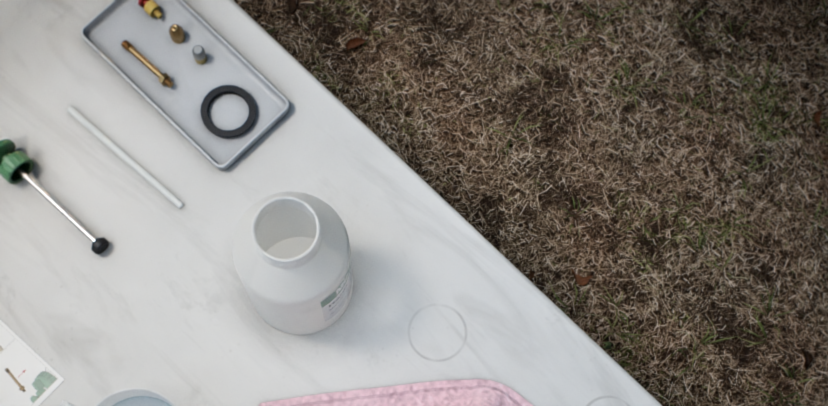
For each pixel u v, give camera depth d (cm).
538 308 124.3
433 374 122.6
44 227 123.6
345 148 126.4
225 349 122.2
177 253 123.7
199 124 125.9
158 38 127.3
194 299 123.0
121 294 122.8
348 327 123.1
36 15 127.5
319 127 126.7
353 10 208.6
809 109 208.7
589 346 123.8
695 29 210.6
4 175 121.5
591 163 205.7
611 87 207.5
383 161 126.3
